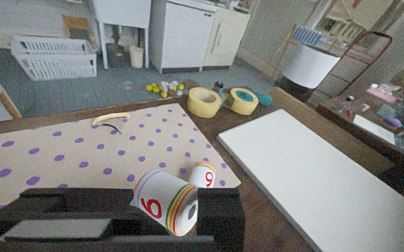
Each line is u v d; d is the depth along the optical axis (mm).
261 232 299
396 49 2001
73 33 1856
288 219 329
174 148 391
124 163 328
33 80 1454
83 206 106
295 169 422
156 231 229
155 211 161
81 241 65
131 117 431
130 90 1719
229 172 380
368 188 442
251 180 381
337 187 414
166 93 1765
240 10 2265
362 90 1369
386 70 2101
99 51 2077
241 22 2350
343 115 790
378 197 427
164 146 388
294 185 381
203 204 84
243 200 337
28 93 1328
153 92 1803
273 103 982
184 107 528
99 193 121
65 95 1417
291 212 326
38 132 331
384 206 408
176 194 160
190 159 379
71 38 1849
